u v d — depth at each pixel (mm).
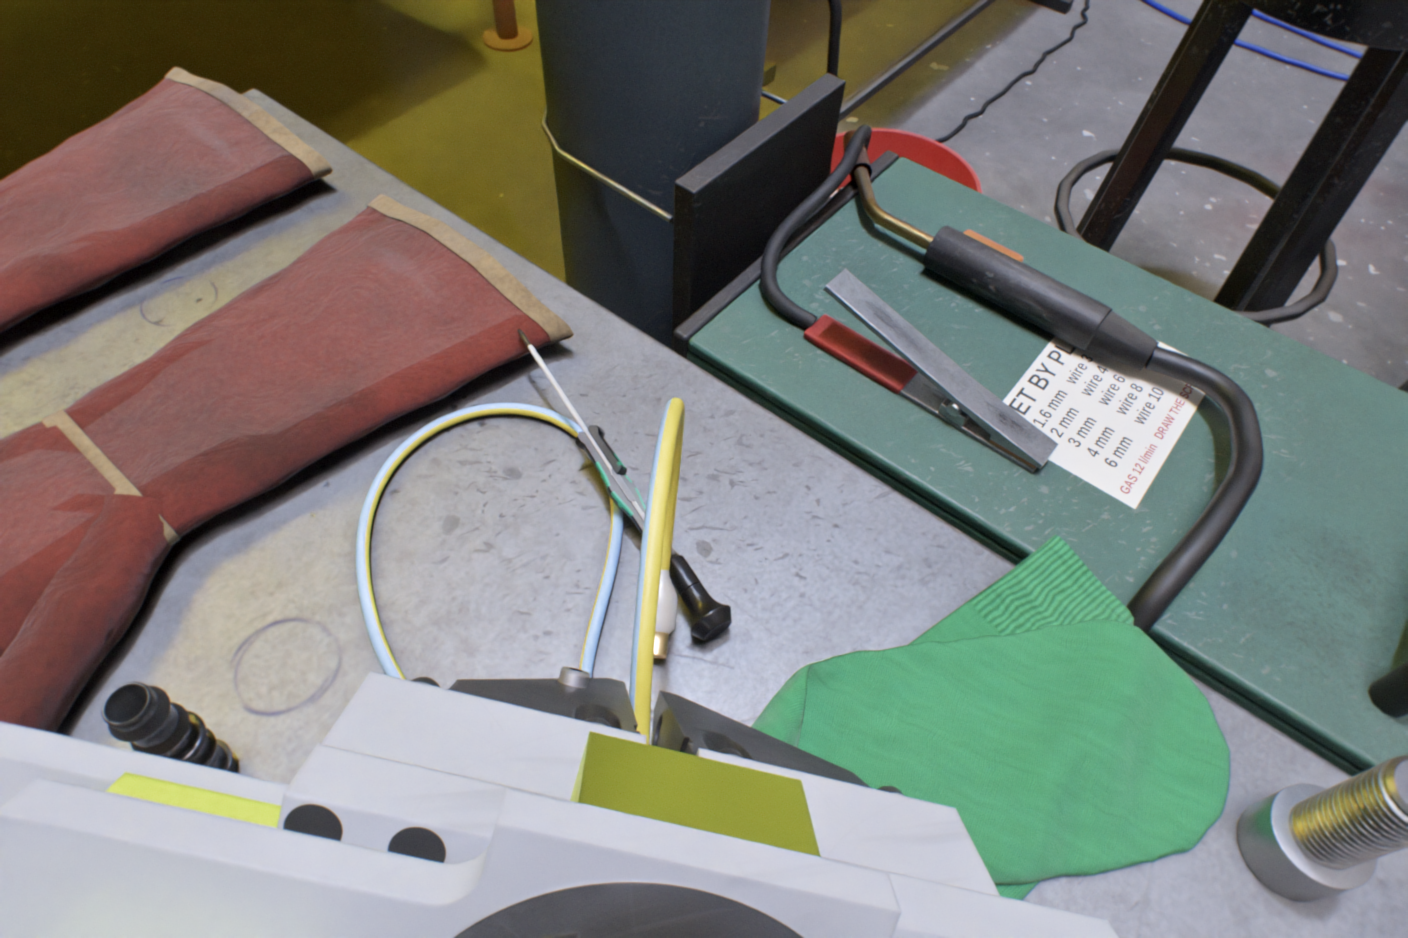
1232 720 307
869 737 292
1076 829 277
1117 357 640
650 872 92
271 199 440
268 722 294
